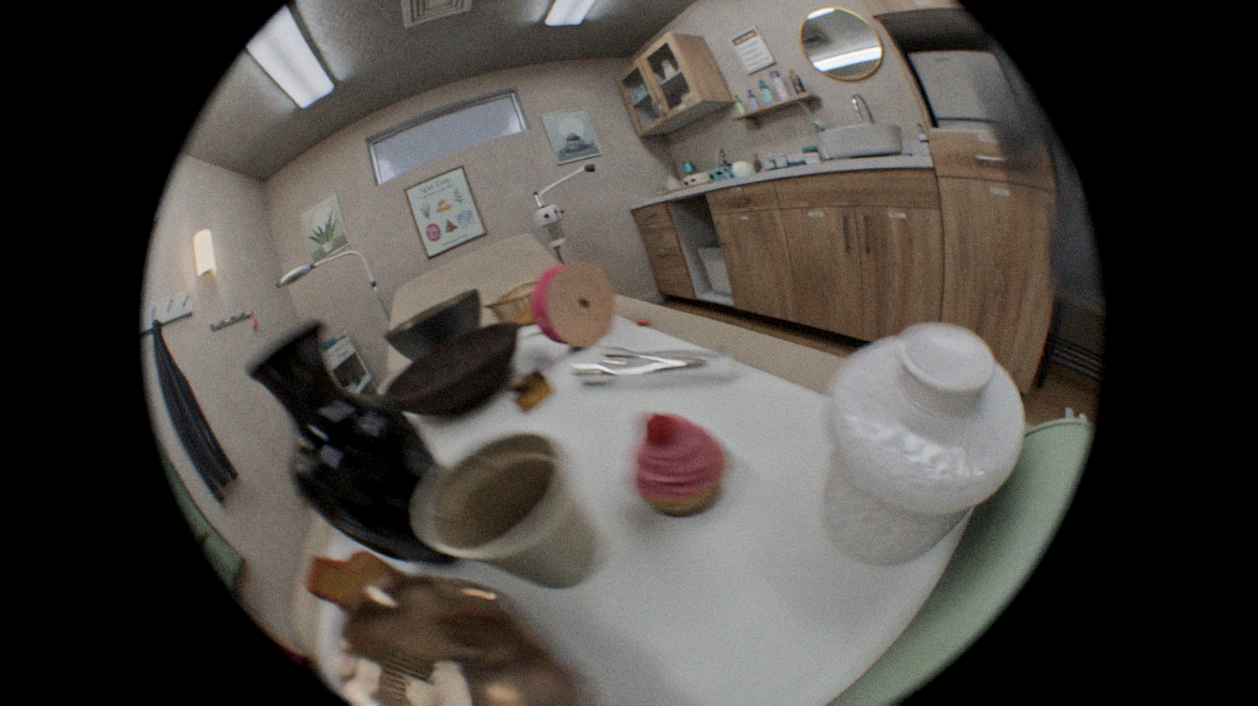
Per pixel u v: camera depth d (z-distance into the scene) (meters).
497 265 1.137
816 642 0.061
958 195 0.467
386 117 1.344
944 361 0.079
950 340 0.082
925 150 0.688
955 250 0.564
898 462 0.069
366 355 1.720
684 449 0.160
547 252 1.166
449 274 1.147
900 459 0.070
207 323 0.414
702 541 0.150
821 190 0.982
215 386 0.413
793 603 0.090
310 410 0.111
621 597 0.125
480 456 0.172
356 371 1.696
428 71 1.178
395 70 0.965
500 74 1.612
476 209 1.859
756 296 1.643
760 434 0.218
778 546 0.128
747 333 0.376
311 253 1.350
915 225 0.688
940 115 0.417
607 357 0.416
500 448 0.177
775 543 0.130
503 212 1.961
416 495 0.140
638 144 2.245
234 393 0.548
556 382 0.406
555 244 1.772
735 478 0.188
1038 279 0.257
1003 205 0.314
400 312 0.990
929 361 0.083
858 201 0.859
